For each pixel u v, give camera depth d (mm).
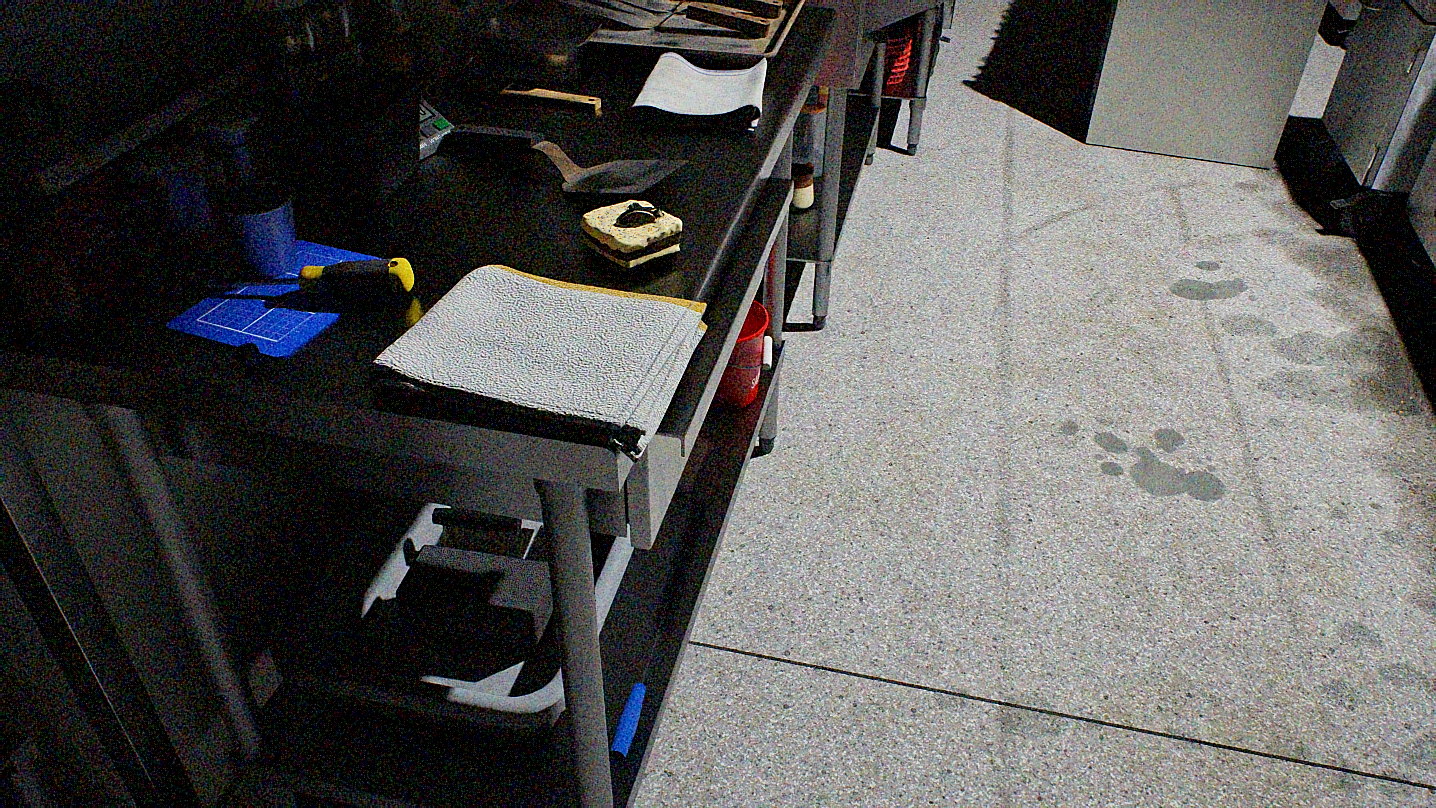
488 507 1023
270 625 1482
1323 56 4358
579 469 831
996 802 1582
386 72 1187
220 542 1344
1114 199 3254
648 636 1489
